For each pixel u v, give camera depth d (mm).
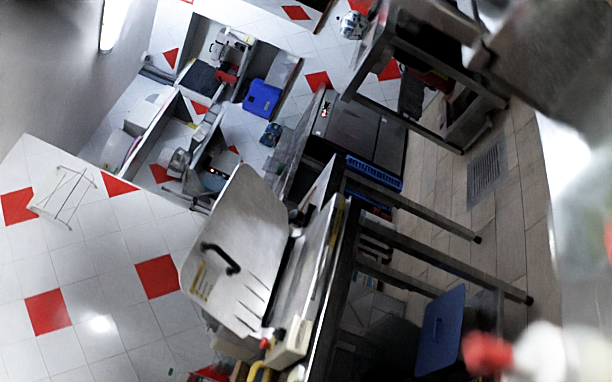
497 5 508
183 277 1191
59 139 2931
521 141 2149
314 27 3583
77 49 2549
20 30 1784
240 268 1310
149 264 2246
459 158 2801
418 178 3344
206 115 3723
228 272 1328
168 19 3728
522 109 2245
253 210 1487
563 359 177
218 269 1306
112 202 2342
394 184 3659
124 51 3433
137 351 1993
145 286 2178
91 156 3496
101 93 3379
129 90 3988
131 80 4005
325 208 1504
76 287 2032
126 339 2002
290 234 1644
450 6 525
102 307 2036
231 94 4413
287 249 1665
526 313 1606
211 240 1305
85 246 2158
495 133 2456
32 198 2153
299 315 1231
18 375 1693
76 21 54
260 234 1494
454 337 1513
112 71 3389
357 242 1437
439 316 1678
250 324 1368
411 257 2889
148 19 3600
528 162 2019
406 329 2516
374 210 3468
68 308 1963
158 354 2025
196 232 2442
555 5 439
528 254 1755
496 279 1570
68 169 2275
